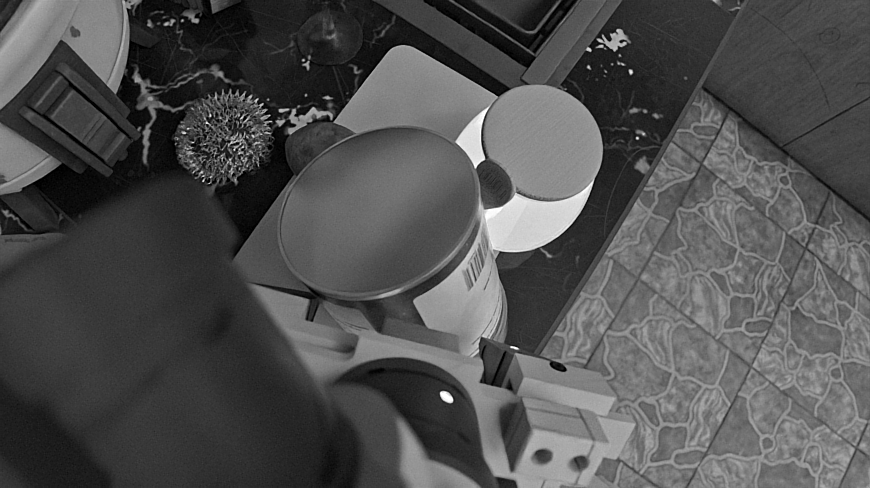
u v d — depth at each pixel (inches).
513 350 9.62
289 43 18.21
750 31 44.11
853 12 36.78
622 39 19.29
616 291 48.48
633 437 45.57
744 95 50.62
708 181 51.84
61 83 10.82
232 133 15.88
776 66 45.19
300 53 18.14
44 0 9.72
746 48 45.88
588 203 17.65
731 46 46.87
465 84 18.17
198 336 2.23
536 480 7.47
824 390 47.77
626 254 49.37
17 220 16.10
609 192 17.80
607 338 47.43
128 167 16.79
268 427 2.36
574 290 16.94
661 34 19.52
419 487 2.79
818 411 47.24
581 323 47.57
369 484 2.70
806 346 48.67
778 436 46.42
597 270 48.80
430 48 18.53
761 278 49.91
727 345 48.09
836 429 46.95
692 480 44.98
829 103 44.38
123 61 14.07
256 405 2.35
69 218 16.25
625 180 17.95
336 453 2.74
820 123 46.77
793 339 48.74
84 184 16.55
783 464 45.83
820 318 49.46
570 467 6.53
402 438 2.95
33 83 10.43
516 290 16.81
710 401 46.76
